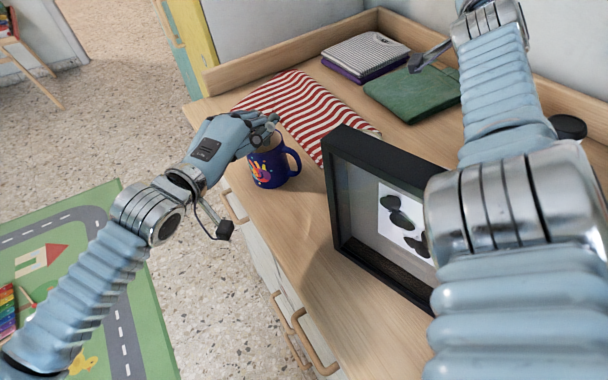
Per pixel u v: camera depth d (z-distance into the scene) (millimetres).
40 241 1995
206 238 1888
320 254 675
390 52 1059
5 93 3127
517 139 281
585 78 789
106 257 472
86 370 1509
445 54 1029
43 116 2842
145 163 2349
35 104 2971
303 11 1182
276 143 807
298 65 1154
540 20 816
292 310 1071
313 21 1219
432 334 172
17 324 1685
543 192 202
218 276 1728
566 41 790
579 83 803
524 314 155
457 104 931
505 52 371
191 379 1437
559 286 159
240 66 1068
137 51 3456
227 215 1978
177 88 2940
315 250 682
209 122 622
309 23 1215
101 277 468
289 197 779
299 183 804
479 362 148
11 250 1976
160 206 489
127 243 479
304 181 806
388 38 1121
